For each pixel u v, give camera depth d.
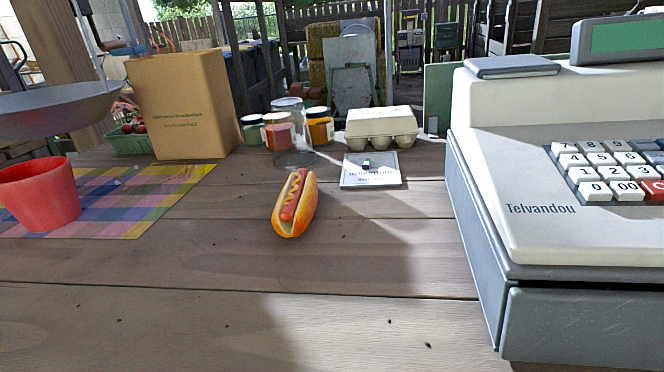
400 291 0.377
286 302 0.379
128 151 0.875
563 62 0.447
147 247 0.501
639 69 0.375
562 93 0.384
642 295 0.239
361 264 0.422
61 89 0.762
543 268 0.254
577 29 0.407
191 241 0.504
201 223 0.546
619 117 0.374
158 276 0.440
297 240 0.480
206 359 0.325
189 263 0.458
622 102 0.373
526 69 0.396
